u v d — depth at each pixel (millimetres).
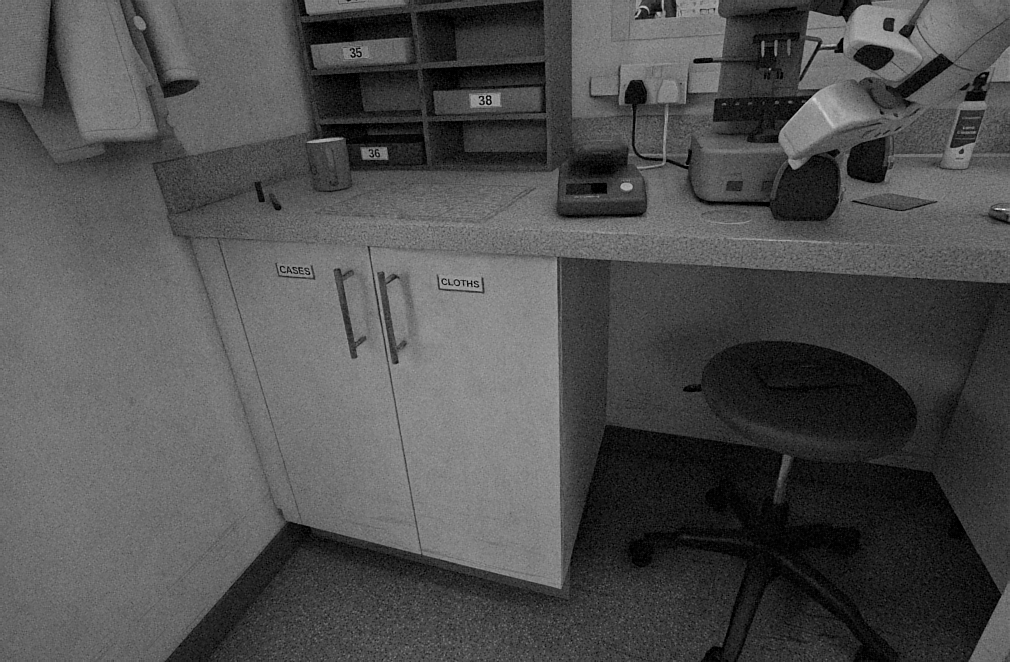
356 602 1230
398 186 1056
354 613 1205
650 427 1601
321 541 1396
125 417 918
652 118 1224
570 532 1137
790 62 854
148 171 919
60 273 802
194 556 1081
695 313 1409
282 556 1323
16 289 751
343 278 892
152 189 929
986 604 1155
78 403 843
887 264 633
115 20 679
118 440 910
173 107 953
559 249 754
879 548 1294
